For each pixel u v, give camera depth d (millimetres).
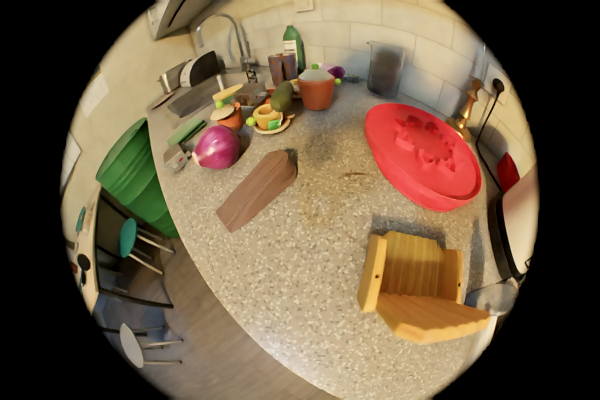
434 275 117
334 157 226
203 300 876
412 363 73
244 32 505
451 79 213
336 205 185
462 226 145
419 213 166
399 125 241
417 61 253
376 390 63
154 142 354
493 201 134
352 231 166
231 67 785
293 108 319
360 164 216
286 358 100
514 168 130
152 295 850
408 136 222
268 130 262
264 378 560
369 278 113
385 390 60
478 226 137
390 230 161
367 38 295
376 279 106
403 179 190
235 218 179
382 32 250
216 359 620
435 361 62
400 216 168
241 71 633
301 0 262
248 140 269
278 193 197
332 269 147
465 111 209
